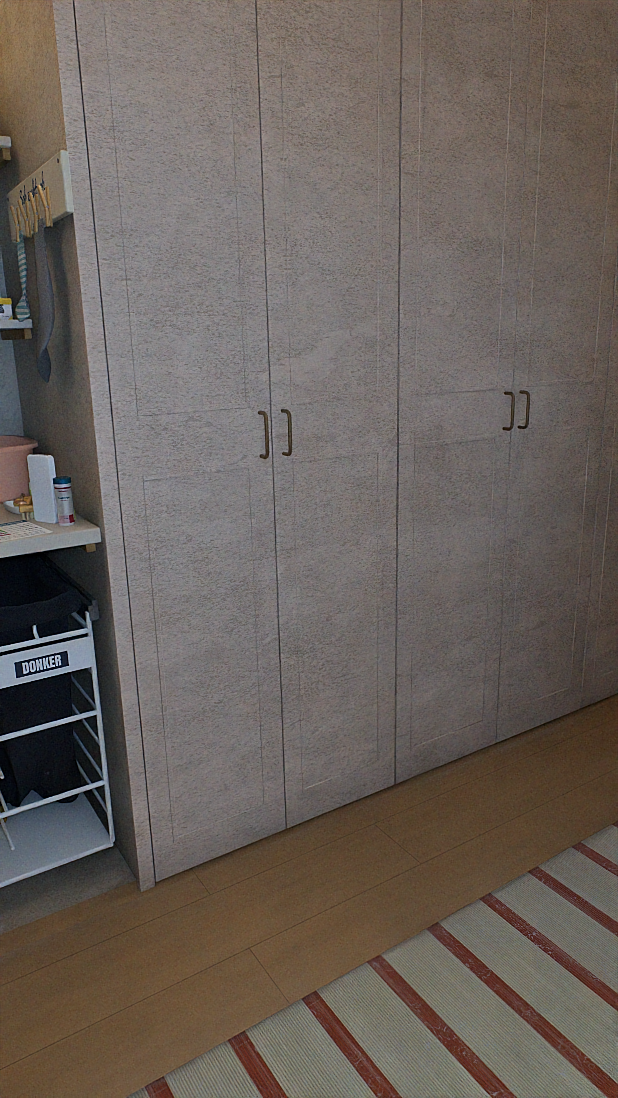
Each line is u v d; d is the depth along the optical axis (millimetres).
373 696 2033
